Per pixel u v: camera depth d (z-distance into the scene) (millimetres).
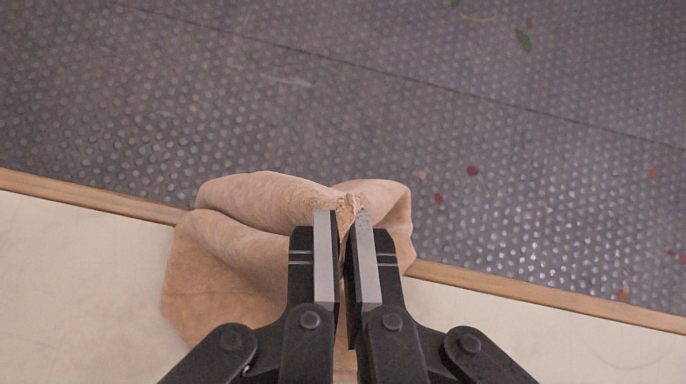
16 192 354
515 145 1404
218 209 327
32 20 1268
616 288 1379
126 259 357
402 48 1402
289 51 1353
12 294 342
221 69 1318
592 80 1473
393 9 1417
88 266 352
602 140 1446
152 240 361
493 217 1361
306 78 1347
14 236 348
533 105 1432
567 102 1449
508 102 1422
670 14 1550
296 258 148
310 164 1311
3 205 351
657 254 1413
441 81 1403
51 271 348
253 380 122
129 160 1247
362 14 1401
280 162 1301
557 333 394
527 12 1478
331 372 117
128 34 1297
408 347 123
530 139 1414
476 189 1367
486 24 1452
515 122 1416
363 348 132
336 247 147
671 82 1511
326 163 1318
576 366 391
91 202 359
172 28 1316
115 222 359
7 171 355
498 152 1393
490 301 390
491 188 1373
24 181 355
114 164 1240
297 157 1309
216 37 1330
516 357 386
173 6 1326
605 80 1479
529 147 1409
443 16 1436
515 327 389
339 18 1389
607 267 1385
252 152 1294
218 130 1291
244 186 257
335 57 1369
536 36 1470
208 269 350
